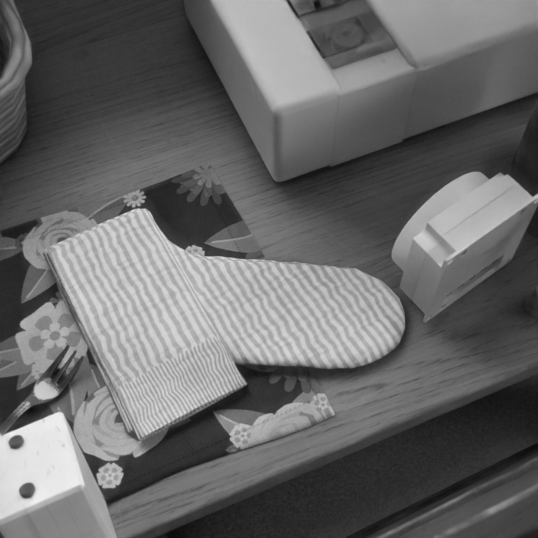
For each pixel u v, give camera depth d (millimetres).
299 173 567
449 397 501
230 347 507
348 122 542
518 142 599
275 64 523
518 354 515
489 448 790
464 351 517
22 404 491
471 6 548
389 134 573
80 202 574
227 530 748
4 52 590
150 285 520
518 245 555
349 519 759
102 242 534
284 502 760
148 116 612
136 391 493
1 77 527
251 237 558
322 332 513
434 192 577
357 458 779
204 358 498
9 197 576
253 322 516
